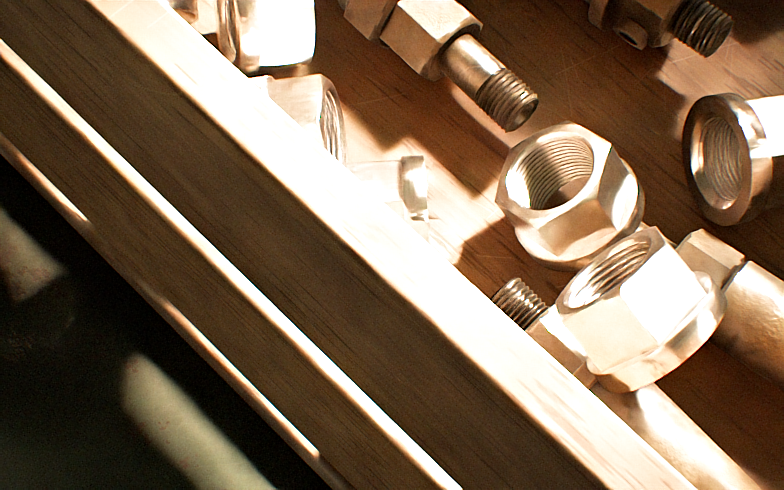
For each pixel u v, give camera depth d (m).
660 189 0.419
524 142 0.399
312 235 0.253
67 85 0.314
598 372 0.343
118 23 0.262
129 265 0.405
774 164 0.389
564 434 0.231
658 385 0.393
